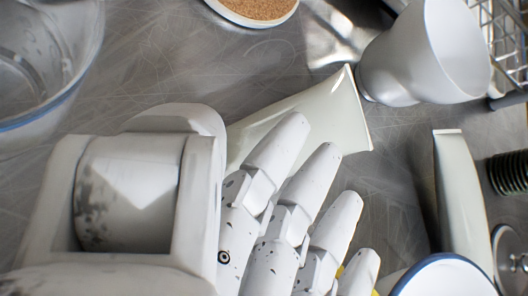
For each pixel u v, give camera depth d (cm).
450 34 30.1
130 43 21.6
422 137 35.9
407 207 32.5
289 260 11.3
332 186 28.1
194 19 24.4
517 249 41.2
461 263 23.6
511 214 43.3
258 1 26.5
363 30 34.3
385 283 21.9
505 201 43.0
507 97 43.2
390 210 31.2
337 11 32.7
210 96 23.8
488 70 28.3
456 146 31.5
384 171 31.7
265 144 12.1
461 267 23.9
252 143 19.9
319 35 30.7
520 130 49.7
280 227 11.7
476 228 30.8
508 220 42.6
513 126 48.6
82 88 19.6
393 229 30.9
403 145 34.0
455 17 29.2
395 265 30.1
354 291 13.5
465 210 30.8
